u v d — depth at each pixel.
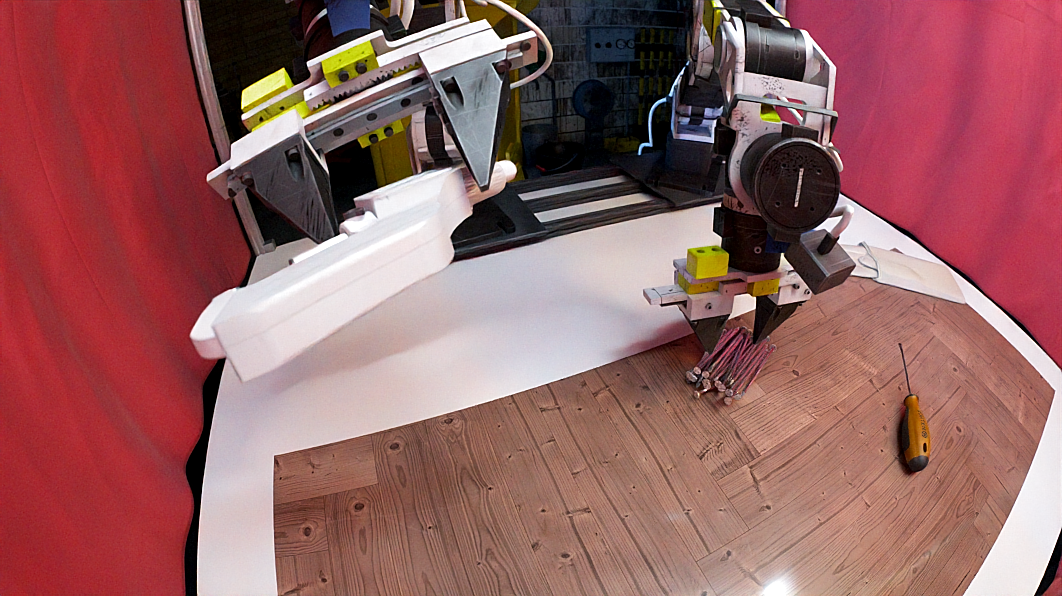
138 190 0.325
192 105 0.467
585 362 0.447
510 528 0.304
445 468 0.351
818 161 0.216
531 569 0.276
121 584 0.150
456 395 0.419
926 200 0.586
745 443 0.349
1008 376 0.332
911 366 0.387
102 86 0.241
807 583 0.232
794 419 0.361
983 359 0.368
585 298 0.533
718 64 0.287
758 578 0.246
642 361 0.442
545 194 0.779
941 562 0.199
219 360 1.560
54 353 0.165
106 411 0.215
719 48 0.280
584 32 2.785
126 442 0.228
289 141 0.182
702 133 0.721
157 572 0.200
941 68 0.452
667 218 0.690
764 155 0.225
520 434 0.378
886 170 0.651
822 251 0.262
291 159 0.184
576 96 3.032
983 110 0.393
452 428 0.385
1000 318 0.423
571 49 2.838
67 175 0.199
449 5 0.468
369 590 0.257
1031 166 0.328
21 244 0.145
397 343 0.482
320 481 0.335
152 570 0.195
